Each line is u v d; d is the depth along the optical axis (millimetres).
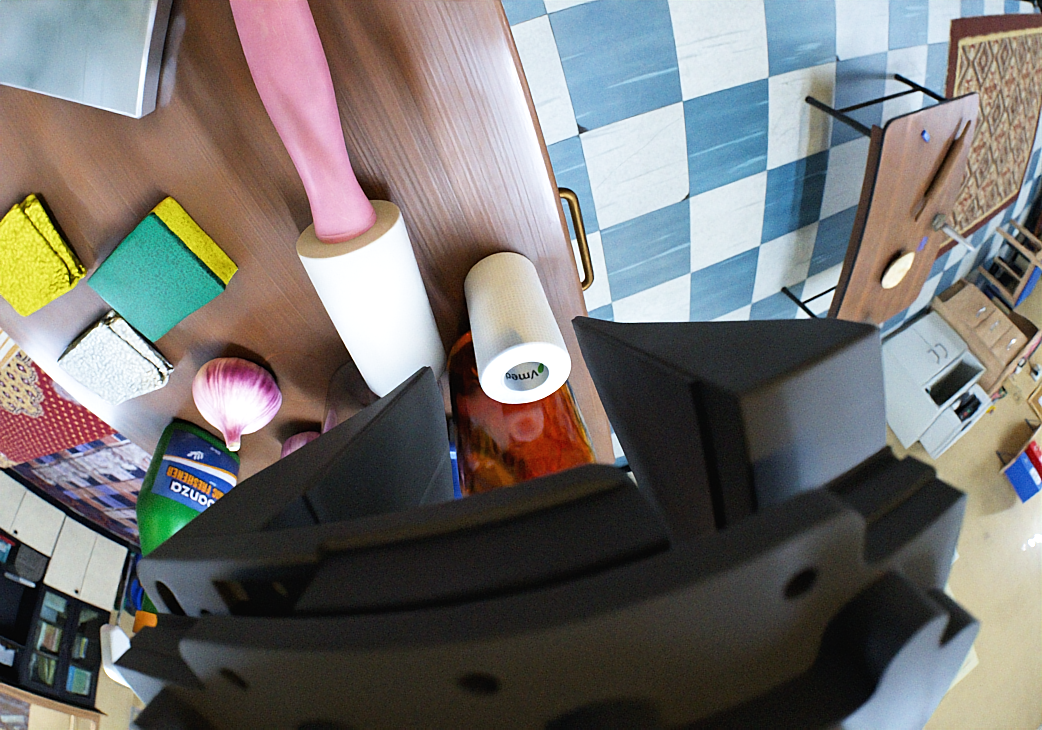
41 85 117
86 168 162
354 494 56
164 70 144
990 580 742
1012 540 767
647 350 57
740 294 1361
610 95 880
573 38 791
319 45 130
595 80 855
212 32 139
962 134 604
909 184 721
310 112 138
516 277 210
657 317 1375
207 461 292
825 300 1472
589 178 1015
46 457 1649
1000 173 1095
